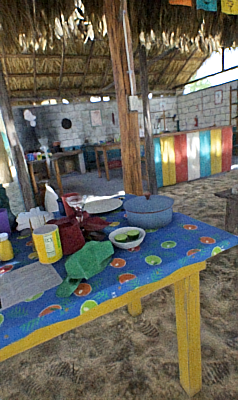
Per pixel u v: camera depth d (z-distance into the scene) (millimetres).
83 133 7458
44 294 575
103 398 1012
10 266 728
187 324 864
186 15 2378
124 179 2057
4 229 936
